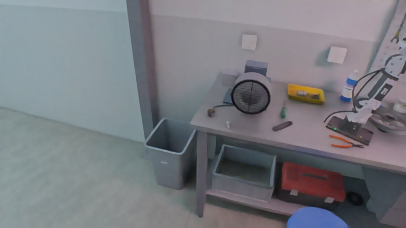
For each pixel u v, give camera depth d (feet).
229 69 3.824
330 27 4.206
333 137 3.616
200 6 4.650
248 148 6.340
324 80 4.779
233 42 4.880
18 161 6.517
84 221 5.172
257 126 3.779
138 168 6.577
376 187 4.298
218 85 4.857
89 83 6.633
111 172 6.403
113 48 5.757
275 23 4.444
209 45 5.058
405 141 3.590
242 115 4.014
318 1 4.031
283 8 4.258
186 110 6.203
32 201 5.491
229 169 5.711
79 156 6.825
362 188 5.467
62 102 7.433
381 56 4.158
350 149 3.397
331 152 3.339
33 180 6.006
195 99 5.934
